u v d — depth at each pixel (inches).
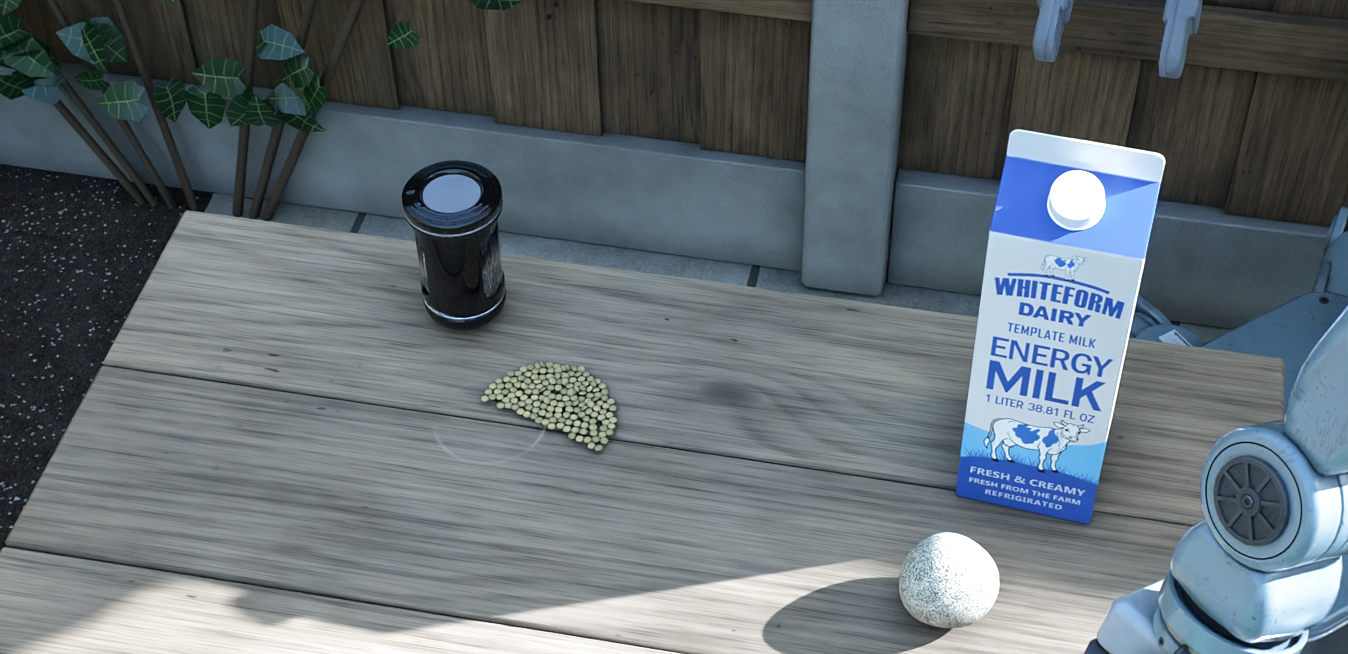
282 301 55.44
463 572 49.22
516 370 53.60
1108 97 80.77
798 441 51.82
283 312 55.16
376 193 92.11
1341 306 73.92
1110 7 76.85
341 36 83.89
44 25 90.14
